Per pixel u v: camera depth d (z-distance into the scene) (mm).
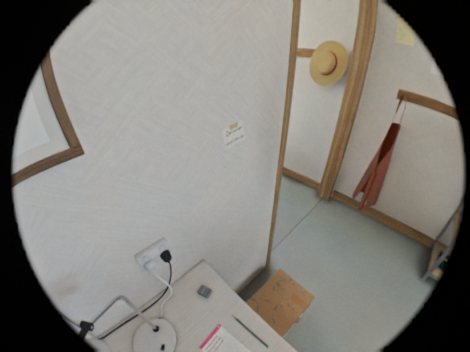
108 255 537
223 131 662
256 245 1295
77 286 494
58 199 389
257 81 679
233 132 698
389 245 1732
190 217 725
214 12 464
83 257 481
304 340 1175
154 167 537
